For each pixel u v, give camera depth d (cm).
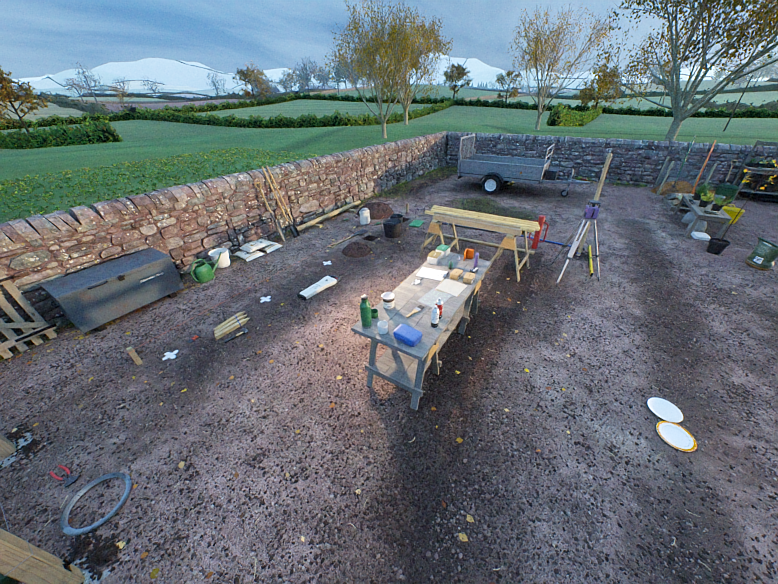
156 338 352.3
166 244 454.4
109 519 197.7
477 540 187.0
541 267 490.4
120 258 399.0
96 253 387.5
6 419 261.2
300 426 254.3
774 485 209.8
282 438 245.9
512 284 445.5
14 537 145.2
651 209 741.4
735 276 459.5
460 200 821.8
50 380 299.3
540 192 884.7
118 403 275.1
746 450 231.5
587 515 196.8
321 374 302.8
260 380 297.7
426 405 271.2
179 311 397.2
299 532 191.5
